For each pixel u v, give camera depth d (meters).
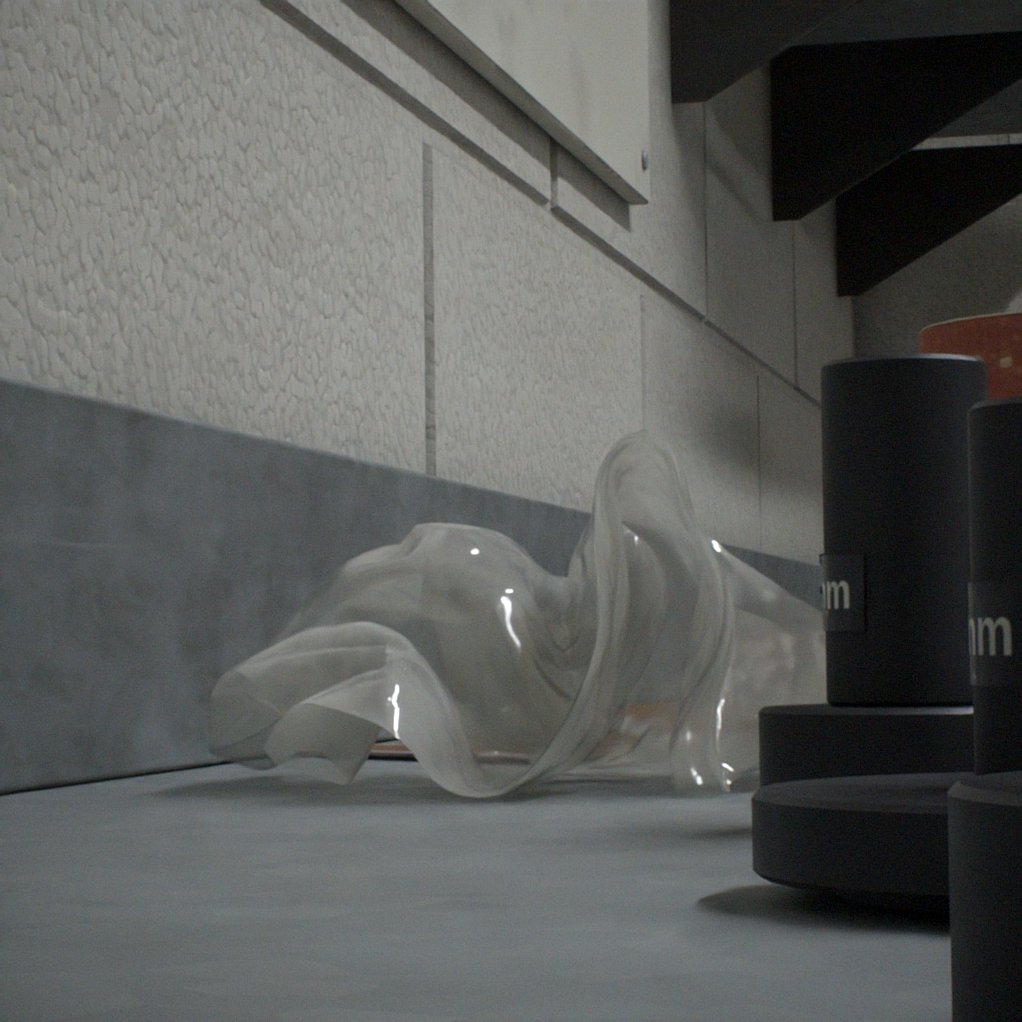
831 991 0.230
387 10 0.939
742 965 0.249
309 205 0.843
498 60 1.053
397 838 0.420
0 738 0.562
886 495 0.412
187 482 0.677
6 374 0.611
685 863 0.365
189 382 0.731
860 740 0.401
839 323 2.409
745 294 1.818
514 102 1.120
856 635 0.414
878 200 2.387
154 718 0.650
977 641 0.307
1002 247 2.515
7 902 0.321
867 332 2.541
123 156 0.686
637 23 1.361
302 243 0.835
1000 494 0.303
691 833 0.423
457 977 0.243
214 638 0.694
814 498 2.183
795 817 0.293
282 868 0.366
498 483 1.087
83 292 0.658
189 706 0.675
